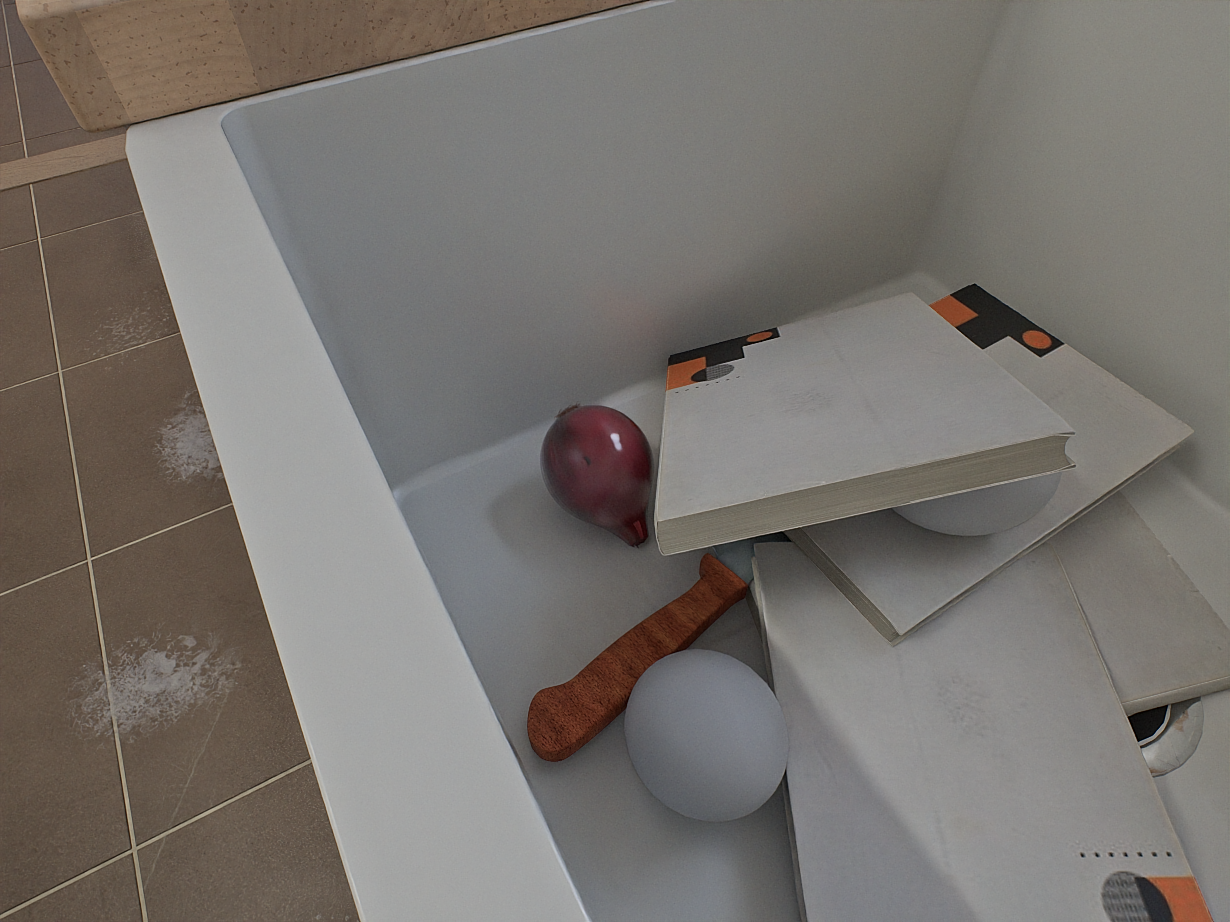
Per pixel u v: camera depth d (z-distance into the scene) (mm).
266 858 906
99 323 1483
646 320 444
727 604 370
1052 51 410
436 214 333
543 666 370
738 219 425
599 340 436
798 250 469
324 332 343
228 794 950
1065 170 428
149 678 1041
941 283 537
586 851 320
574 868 316
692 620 358
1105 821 298
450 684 138
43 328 1475
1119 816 299
